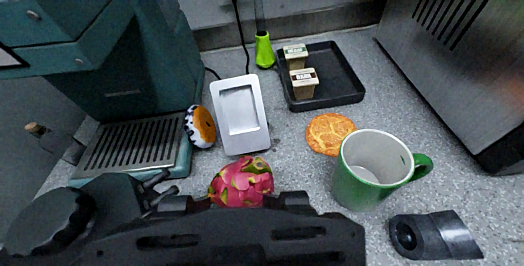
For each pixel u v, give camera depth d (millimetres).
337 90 444
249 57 562
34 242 177
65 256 192
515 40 250
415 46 394
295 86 400
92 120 485
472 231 269
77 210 189
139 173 342
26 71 194
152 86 359
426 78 377
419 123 373
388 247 268
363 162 318
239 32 568
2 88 386
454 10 314
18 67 190
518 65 250
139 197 219
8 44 175
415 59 398
